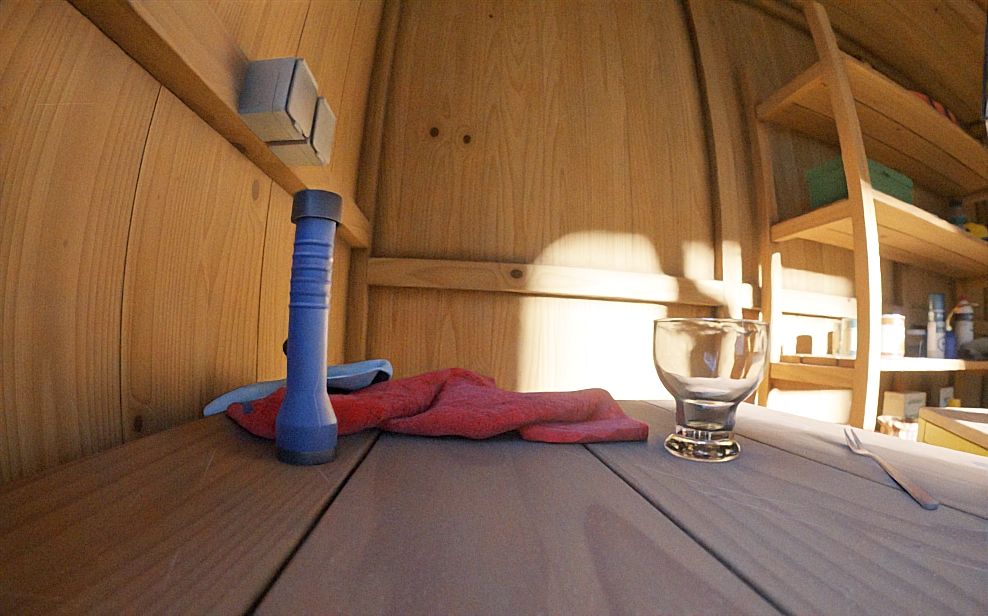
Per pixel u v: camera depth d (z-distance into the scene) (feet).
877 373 1.924
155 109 0.769
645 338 3.178
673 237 3.204
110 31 0.526
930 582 0.223
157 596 0.256
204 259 1.111
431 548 0.431
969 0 1.637
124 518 0.367
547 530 0.486
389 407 0.912
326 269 0.716
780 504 0.507
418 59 3.112
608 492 0.618
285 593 0.311
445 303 3.103
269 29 1.252
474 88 3.129
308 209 0.685
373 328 3.075
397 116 3.096
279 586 0.320
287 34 1.410
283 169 1.420
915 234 2.322
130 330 0.795
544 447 0.899
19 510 0.292
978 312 3.505
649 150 3.199
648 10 3.225
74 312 0.613
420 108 3.110
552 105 3.160
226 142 1.141
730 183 3.101
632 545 0.436
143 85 0.706
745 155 3.256
